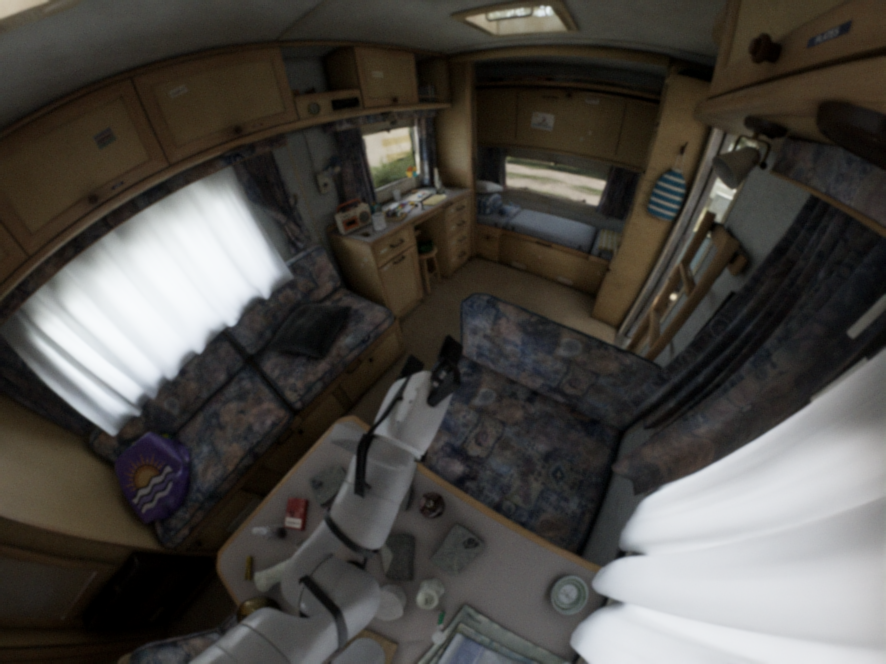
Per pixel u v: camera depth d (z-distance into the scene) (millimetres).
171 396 918
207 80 487
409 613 413
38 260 268
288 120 833
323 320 1304
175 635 523
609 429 918
